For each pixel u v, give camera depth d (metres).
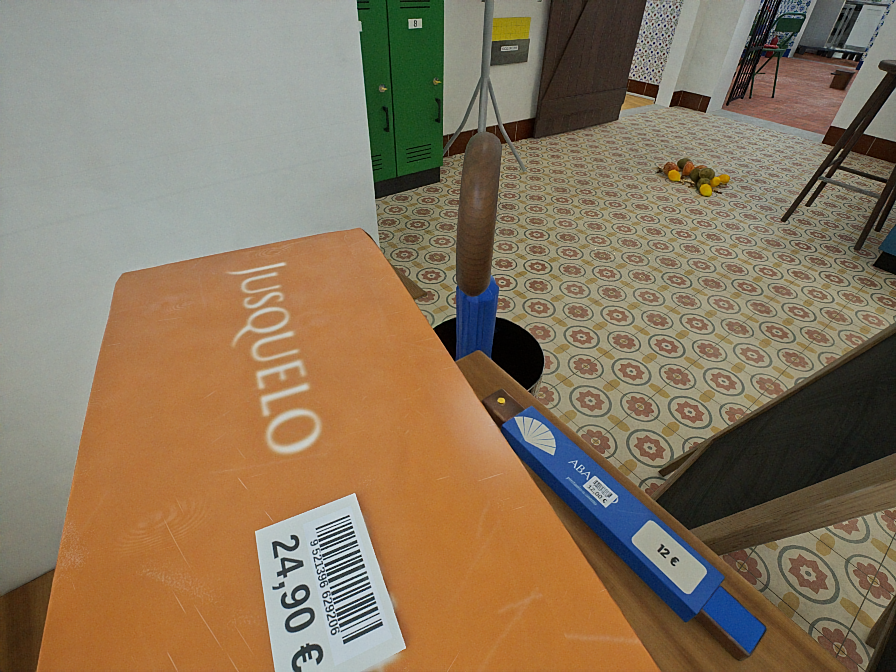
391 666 0.067
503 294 1.617
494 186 0.261
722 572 0.273
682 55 3.734
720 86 3.808
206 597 0.073
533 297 1.607
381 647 0.068
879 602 0.829
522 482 0.092
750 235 2.039
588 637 0.070
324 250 0.164
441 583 0.076
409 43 1.875
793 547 0.916
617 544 0.276
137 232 0.199
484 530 0.084
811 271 1.802
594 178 2.539
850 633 0.788
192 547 0.080
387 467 0.094
